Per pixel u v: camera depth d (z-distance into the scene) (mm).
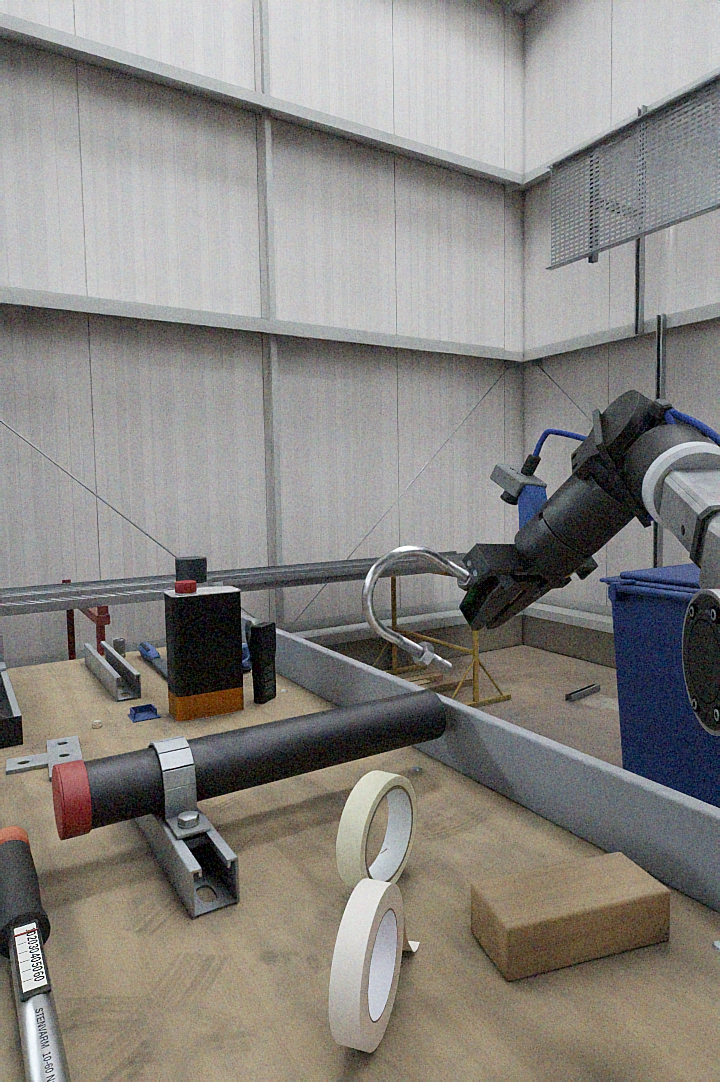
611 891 511
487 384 5098
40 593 2932
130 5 3637
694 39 3979
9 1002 465
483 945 508
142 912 561
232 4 3927
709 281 3979
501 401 5181
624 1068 404
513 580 555
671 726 2195
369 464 4587
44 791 791
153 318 3595
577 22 4678
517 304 5213
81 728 999
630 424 474
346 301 4427
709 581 331
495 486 5195
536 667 4529
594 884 520
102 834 690
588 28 4604
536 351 4894
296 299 4239
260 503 4186
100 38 3569
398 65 4537
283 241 4172
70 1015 452
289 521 4297
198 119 3860
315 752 712
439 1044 424
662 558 4113
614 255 4524
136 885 600
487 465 5141
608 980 476
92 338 3627
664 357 4018
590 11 4583
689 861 566
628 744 2348
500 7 4968
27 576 3525
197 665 1025
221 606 1038
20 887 538
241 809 738
